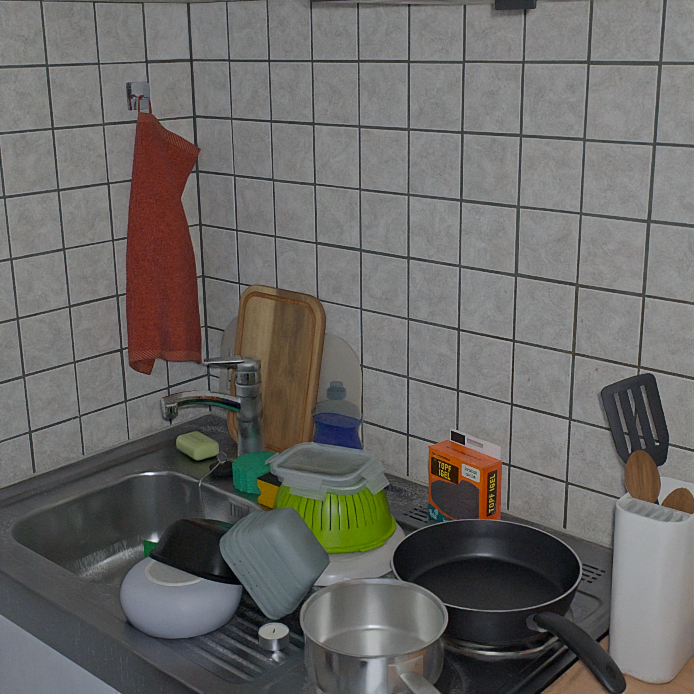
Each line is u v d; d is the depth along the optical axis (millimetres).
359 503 1471
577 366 1474
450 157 1541
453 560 1429
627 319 1405
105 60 1740
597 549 1496
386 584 1247
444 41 1502
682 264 1334
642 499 1197
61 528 1705
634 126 1336
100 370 1849
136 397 1922
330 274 1761
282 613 1327
